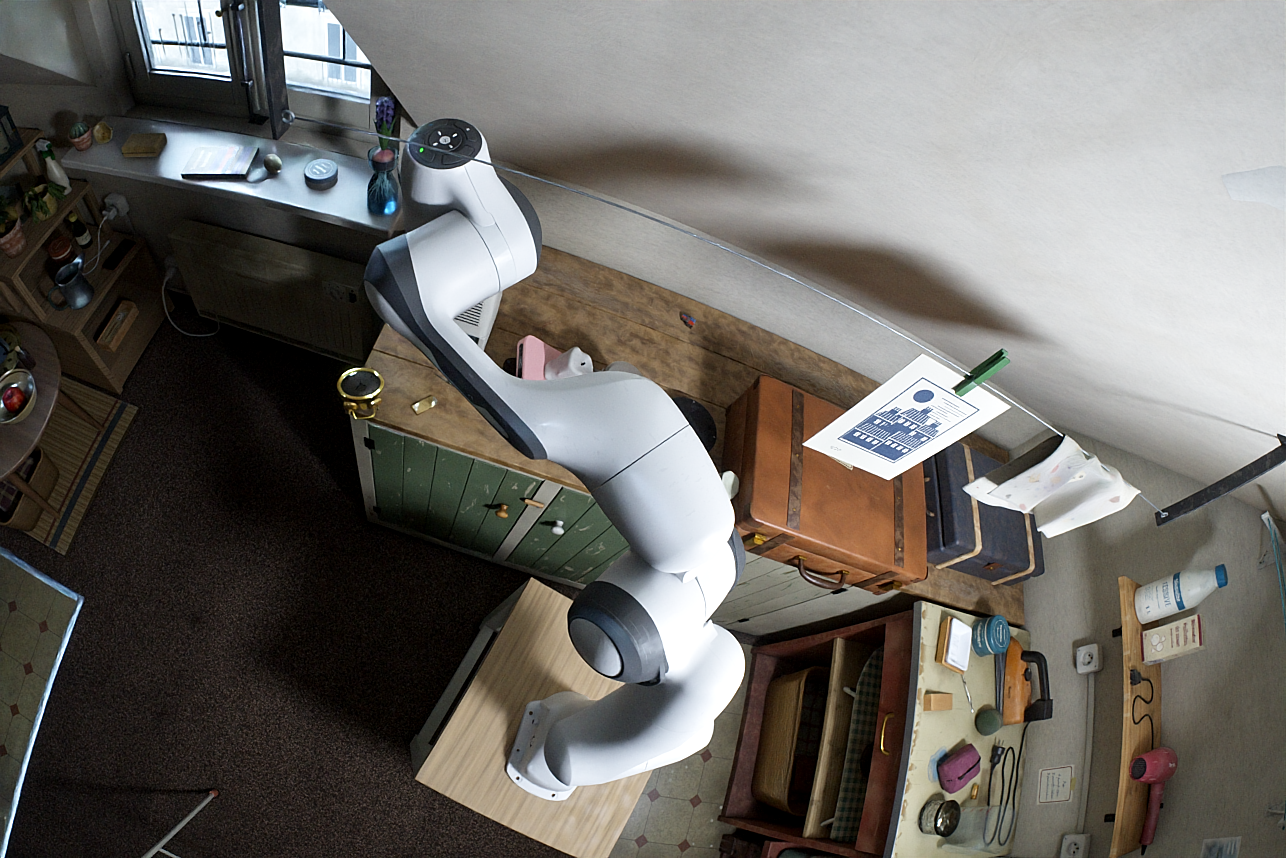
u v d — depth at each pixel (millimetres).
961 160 353
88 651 1487
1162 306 299
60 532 1624
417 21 521
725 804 1586
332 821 1425
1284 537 357
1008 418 1291
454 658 1711
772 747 1578
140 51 1098
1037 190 312
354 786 1486
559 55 523
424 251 499
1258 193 99
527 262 536
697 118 565
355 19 546
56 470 1675
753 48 363
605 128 728
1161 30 91
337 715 1574
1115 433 840
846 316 1247
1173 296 270
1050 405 1029
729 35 359
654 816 1560
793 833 1246
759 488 996
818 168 549
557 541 1498
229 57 1102
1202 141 119
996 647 988
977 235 474
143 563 1653
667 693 529
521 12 443
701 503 449
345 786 1481
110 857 1208
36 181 1481
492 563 1864
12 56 825
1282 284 121
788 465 1030
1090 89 169
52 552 1592
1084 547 1000
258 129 1272
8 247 1269
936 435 519
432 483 1378
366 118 1215
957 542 1035
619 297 1336
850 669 1395
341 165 1244
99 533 1660
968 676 1025
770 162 603
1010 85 223
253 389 1989
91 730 1380
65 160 1153
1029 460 497
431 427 1111
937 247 581
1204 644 474
